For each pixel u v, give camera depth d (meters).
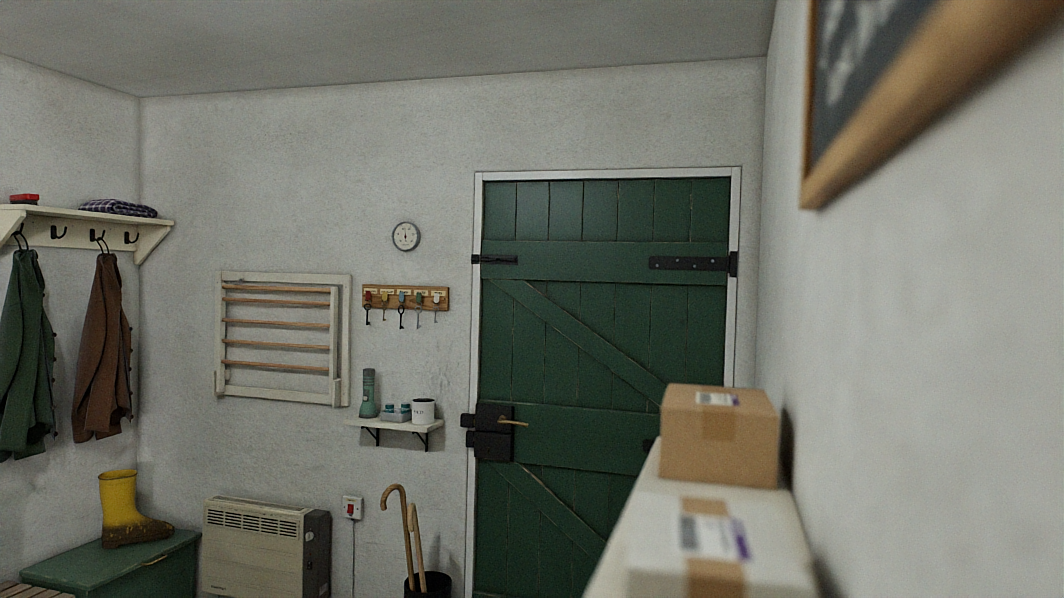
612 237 2.389
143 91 2.855
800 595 0.517
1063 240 0.210
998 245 0.260
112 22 2.057
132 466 2.998
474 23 1.984
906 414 0.381
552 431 2.446
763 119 2.211
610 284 2.394
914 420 0.365
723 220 2.276
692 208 2.305
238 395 2.829
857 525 0.504
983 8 0.225
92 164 2.759
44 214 2.490
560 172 2.417
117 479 2.698
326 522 2.672
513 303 2.504
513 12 1.894
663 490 0.930
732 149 2.241
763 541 0.604
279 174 2.767
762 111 2.211
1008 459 0.244
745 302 2.240
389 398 2.640
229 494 2.876
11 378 2.332
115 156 2.861
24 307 2.379
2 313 2.367
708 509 0.685
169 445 2.966
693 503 0.703
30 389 2.362
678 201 2.318
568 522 2.438
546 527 2.484
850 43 0.537
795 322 1.000
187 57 2.379
